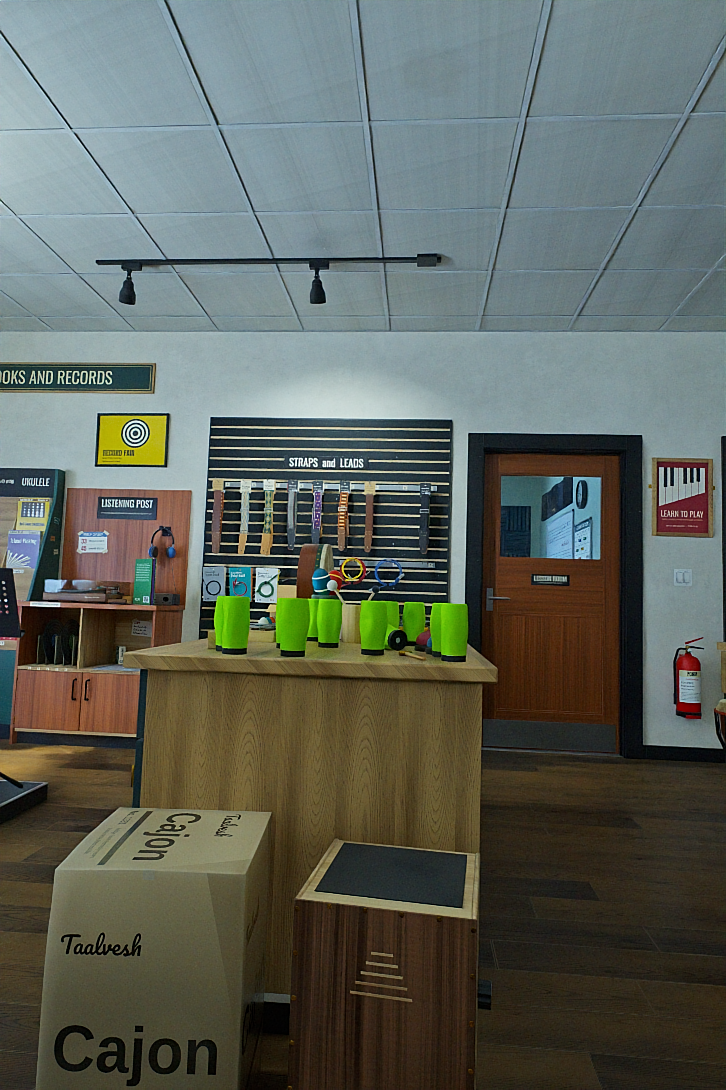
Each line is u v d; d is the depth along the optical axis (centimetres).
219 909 112.3
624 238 354.0
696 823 314.2
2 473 486.5
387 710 152.8
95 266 403.5
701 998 172.1
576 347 473.6
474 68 244.9
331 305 446.3
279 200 330.3
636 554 456.0
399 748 151.9
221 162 302.8
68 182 321.4
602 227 344.4
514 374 475.4
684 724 446.5
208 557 479.7
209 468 486.6
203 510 484.8
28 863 243.0
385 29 229.5
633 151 286.5
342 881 119.7
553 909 220.0
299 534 477.3
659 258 372.9
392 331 484.7
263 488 480.8
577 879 244.9
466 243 364.1
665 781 389.5
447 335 481.7
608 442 463.8
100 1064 109.9
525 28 227.3
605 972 182.9
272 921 150.8
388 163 299.7
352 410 482.5
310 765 153.1
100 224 357.2
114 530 486.6
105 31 234.1
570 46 233.9
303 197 327.1
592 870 253.8
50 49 242.7
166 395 494.4
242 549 469.5
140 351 499.0
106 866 114.0
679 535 455.0
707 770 419.9
